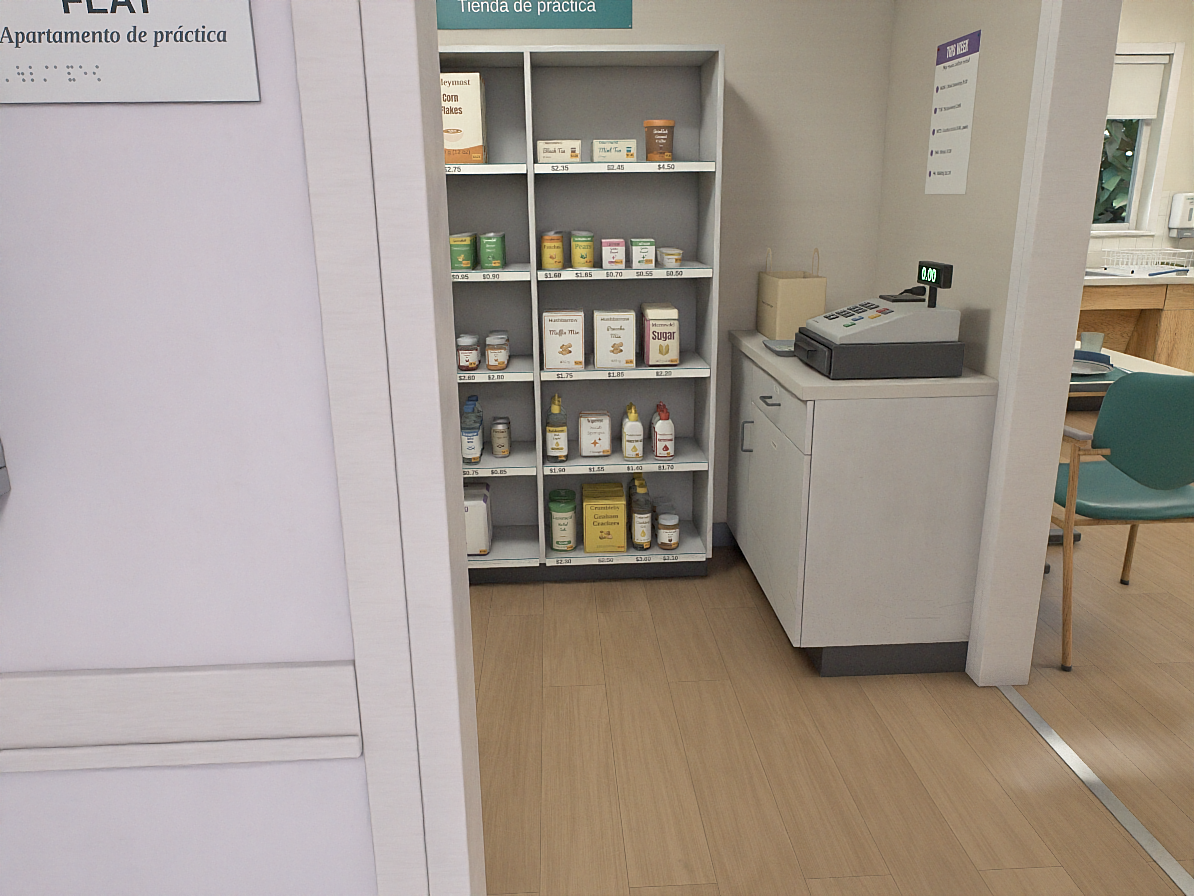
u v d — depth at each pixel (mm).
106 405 722
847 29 2996
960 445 2367
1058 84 2049
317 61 648
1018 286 2217
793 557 2489
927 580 2474
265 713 791
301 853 850
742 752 2209
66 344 706
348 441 728
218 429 732
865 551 2439
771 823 1960
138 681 776
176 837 838
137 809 827
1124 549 3413
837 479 2376
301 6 637
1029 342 2216
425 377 717
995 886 1775
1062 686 2482
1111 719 2326
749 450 2966
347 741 794
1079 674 2542
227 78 654
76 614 771
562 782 2105
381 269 692
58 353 708
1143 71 5260
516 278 2832
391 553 757
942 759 2172
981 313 2436
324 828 844
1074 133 2081
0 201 674
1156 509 2568
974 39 2431
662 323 2927
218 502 749
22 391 715
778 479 2634
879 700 2426
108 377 715
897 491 2395
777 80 3030
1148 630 2789
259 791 829
